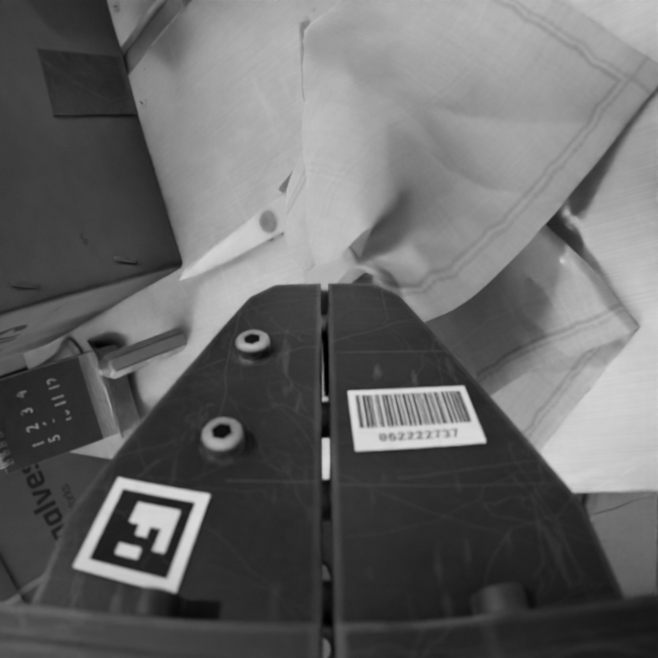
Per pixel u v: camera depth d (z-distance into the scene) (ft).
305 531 0.170
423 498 0.183
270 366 0.251
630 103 0.396
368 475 0.192
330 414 0.224
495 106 0.458
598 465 0.536
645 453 0.493
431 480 0.190
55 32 0.765
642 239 0.436
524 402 0.570
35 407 1.113
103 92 0.837
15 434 1.082
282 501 0.182
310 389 0.236
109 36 0.860
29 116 0.714
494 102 0.458
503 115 0.456
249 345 0.251
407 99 0.443
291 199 0.651
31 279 0.695
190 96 0.787
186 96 0.794
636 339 0.469
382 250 0.374
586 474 0.550
